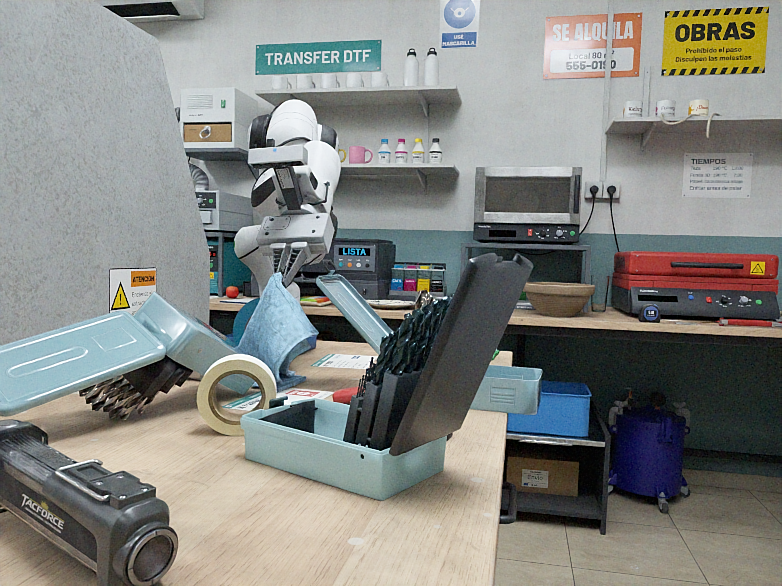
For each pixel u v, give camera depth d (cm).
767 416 302.0
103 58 108.8
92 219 107.8
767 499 293.4
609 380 315.7
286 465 60.0
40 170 95.7
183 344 76.3
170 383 78.1
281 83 319.4
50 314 99.0
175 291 134.7
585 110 309.9
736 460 306.0
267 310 95.5
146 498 38.5
